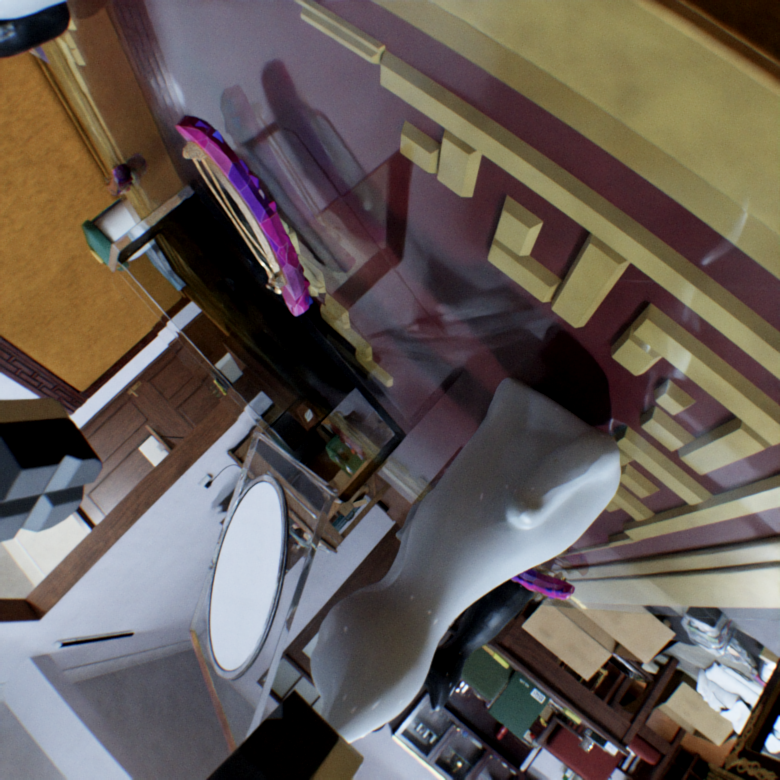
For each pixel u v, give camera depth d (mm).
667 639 2249
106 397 2088
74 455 82
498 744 6101
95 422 4892
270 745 65
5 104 996
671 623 2353
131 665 4423
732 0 76
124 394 5033
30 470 74
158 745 3685
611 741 2526
